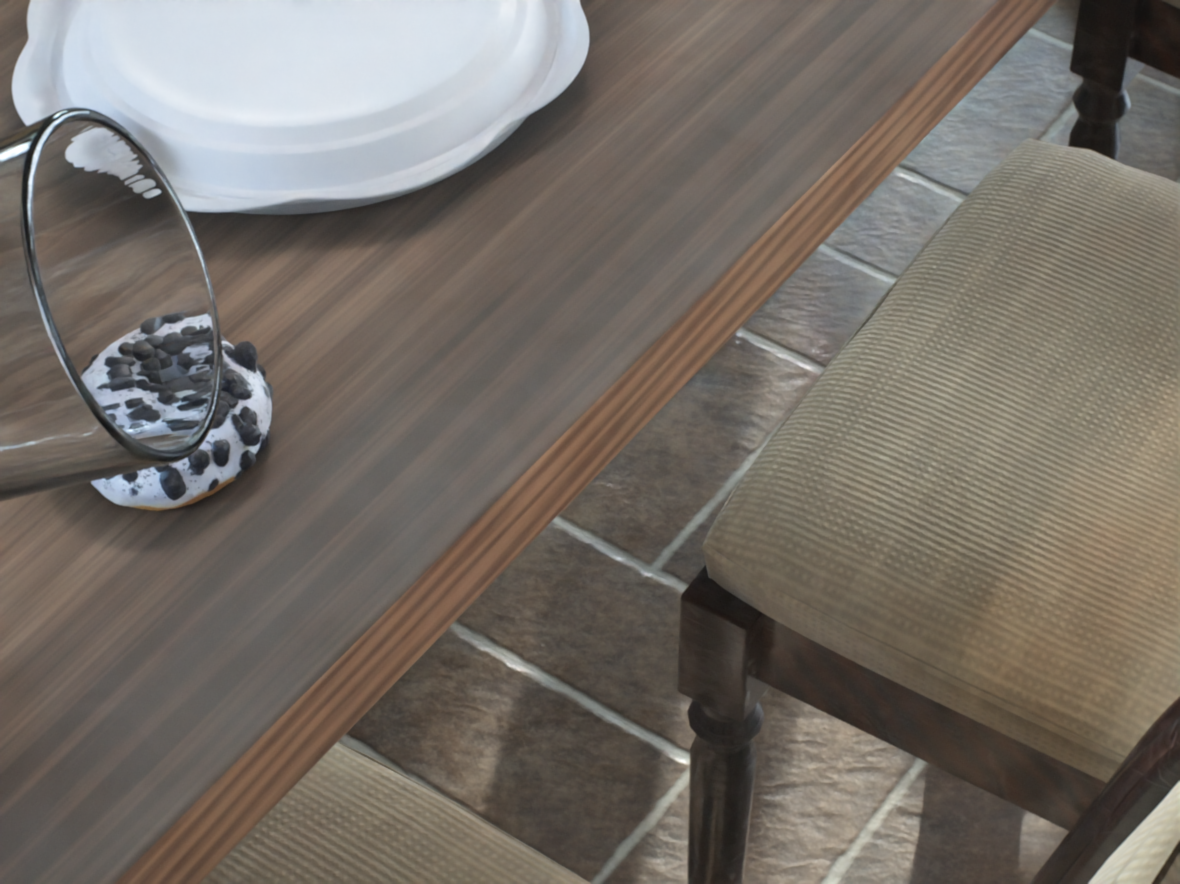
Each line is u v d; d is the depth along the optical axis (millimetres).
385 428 930
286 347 961
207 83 1033
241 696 840
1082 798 1243
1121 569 1246
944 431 1316
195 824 816
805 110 1063
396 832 1142
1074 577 1243
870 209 2176
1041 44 2348
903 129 1089
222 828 834
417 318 972
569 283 986
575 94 1072
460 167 1037
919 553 1258
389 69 1038
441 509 901
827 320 2076
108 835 800
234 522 897
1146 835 688
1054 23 2372
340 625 862
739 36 1101
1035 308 1386
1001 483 1289
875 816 1720
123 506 903
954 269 1415
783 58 1089
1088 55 1734
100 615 866
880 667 1258
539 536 1908
